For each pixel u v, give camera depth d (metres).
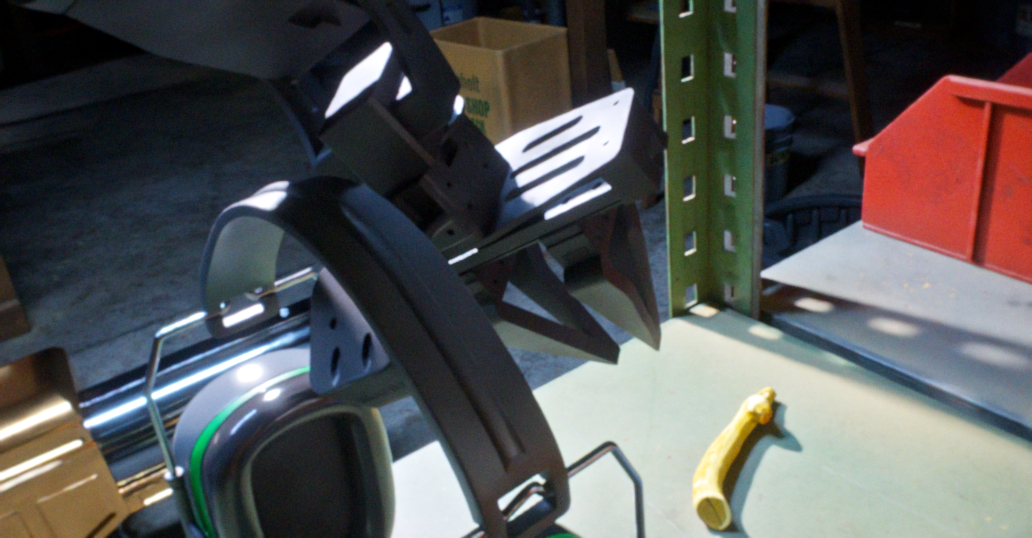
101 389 1.436
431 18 4.359
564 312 0.433
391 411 1.995
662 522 0.443
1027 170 0.580
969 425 0.484
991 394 0.505
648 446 0.495
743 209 0.577
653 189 0.339
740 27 0.530
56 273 2.829
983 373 0.523
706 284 0.624
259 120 4.095
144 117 4.333
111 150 3.916
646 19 3.687
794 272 0.650
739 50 0.537
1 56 5.162
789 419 0.504
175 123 4.188
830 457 0.473
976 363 0.532
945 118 0.614
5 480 1.294
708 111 0.573
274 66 0.333
